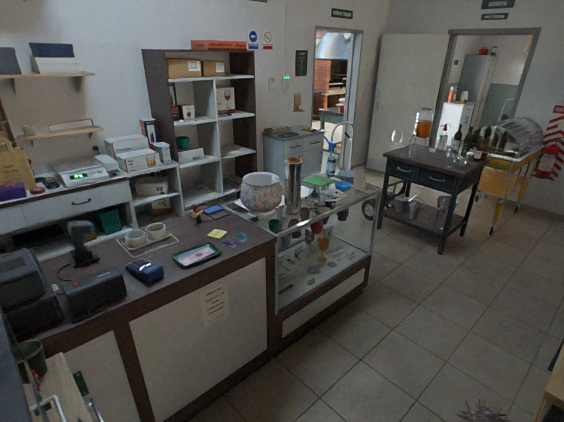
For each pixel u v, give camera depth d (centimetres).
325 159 619.9
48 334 113.3
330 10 414.3
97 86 271.7
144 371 148.1
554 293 288.6
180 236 173.3
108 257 154.9
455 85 733.3
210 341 171.2
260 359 206.9
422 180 328.4
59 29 243.2
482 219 413.7
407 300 276.7
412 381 208.8
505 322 256.1
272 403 194.0
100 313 122.6
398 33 489.3
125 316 131.2
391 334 243.2
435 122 495.1
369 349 230.7
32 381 89.6
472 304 273.7
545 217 423.1
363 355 226.0
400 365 219.3
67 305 126.0
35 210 229.8
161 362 153.2
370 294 282.6
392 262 325.7
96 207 257.0
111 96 281.2
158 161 286.4
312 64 424.6
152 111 305.0
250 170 374.9
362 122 541.1
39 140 257.5
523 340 240.4
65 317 120.4
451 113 706.0
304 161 419.5
